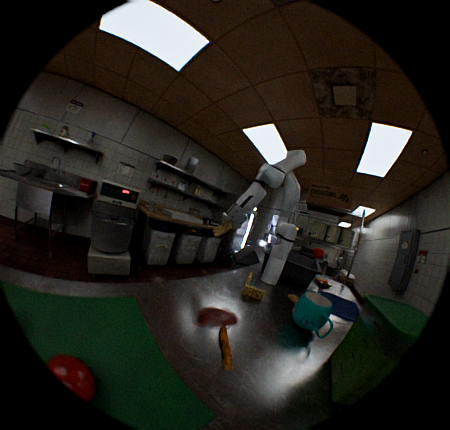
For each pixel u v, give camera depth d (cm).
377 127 54.4
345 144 109.3
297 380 8.8
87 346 6.0
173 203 258.0
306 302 26.8
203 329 22.2
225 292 41.6
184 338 18.1
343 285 68.0
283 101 99.1
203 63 72.8
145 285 30.4
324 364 10.8
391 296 73.5
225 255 289.0
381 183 118.2
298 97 85.3
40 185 48.5
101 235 100.5
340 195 97.0
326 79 50.0
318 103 79.5
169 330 18.9
